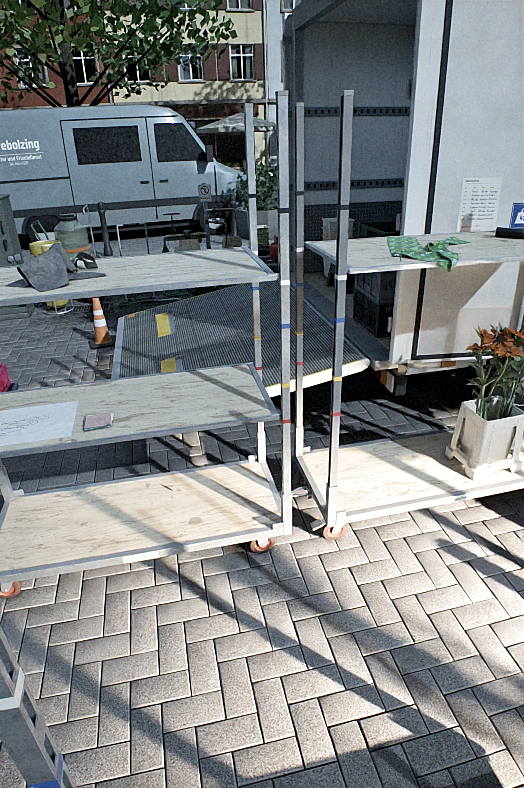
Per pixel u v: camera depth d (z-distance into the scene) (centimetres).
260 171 931.6
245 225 951.8
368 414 350.0
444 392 376.1
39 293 160.5
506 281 261.7
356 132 427.6
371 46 399.1
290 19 385.1
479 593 210.1
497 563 224.5
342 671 181.1
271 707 169.9
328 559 231.1
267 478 254.6
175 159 940.8
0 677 42.2
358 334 324.1
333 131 423.1
